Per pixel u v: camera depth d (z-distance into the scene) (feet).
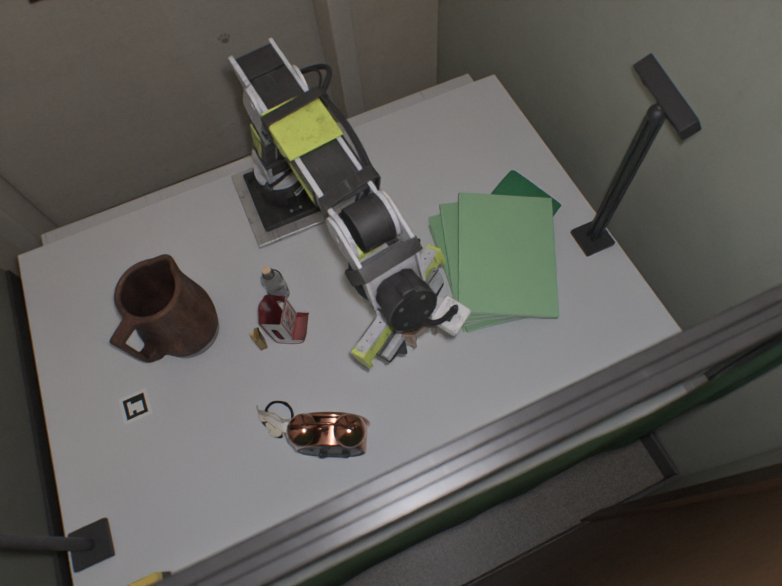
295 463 2.987
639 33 3.145
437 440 3.003
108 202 6.476
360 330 3.296
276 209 3.588
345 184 2.004
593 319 3.255
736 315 1.326
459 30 5.298
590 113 3.888
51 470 5.193
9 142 5.328
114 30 4.876
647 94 3.285
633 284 3.338
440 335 3.258
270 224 3.541
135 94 5.475
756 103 2.629
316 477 2.951
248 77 2.196
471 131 3.892
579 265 3.409
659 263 3.853
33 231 5.756
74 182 6.037
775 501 1.919
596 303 3.297
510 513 4.967
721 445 4.053
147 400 3.174
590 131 3.977
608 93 3.616
